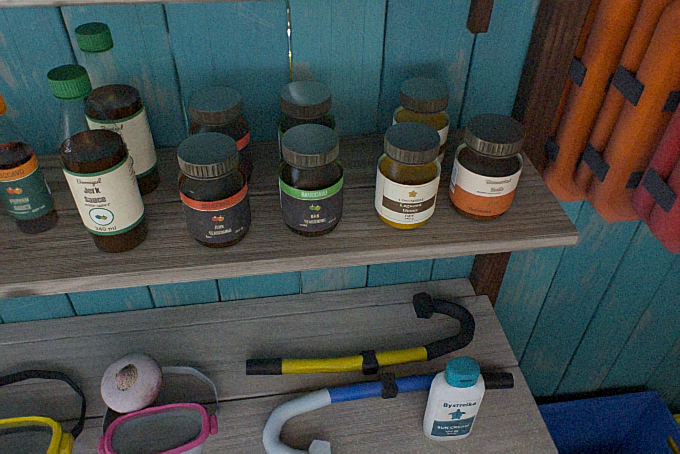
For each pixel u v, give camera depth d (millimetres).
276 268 616
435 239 639
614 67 694
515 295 1110
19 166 571
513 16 718
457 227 655
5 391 852
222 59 698
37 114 711
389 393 842
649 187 650
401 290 1019
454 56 742
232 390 860
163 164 735
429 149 580
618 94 675
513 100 803
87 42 560
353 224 655
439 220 664
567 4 669
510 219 668
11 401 840
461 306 964
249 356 906
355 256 622
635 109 645
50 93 695
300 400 823
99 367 886
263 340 930
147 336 931
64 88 489
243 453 787
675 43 581
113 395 776
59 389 856
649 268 1116
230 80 718
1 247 615
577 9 675
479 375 738
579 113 738
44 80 683
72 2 403
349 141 785
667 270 1129
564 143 775
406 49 725
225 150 561
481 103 798
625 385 1432
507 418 835
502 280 1004
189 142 570
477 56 748
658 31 598
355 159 753
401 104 680
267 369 866
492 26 722
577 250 1047
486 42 736
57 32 648
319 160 565
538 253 1035
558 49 707
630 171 692
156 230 640
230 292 983
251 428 815
